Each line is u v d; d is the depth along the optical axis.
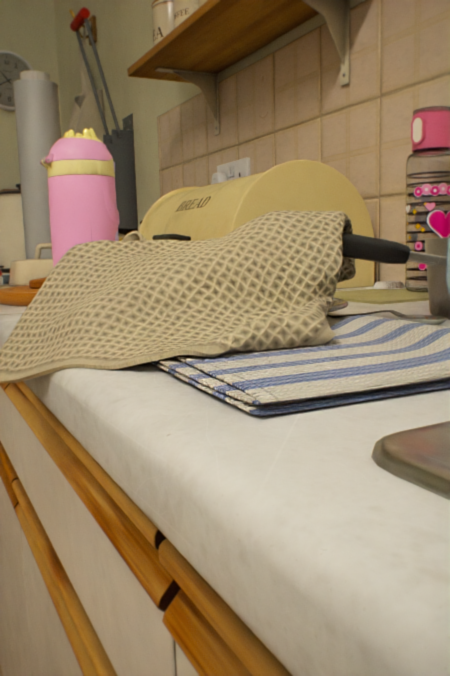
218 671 0.229
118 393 0.299
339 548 0.142
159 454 0.225
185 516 0.203
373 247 0.502
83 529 0.425
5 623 1.053
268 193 0.872
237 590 0.172
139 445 0.242
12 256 1.474
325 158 1.096
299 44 1.135
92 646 0.418
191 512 0.198
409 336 0.361
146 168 1.915
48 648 0.626
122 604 0.350
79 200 0.634
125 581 0.340
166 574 0.283
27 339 0.453
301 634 0.143
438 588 0.123
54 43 2.785
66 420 0.360
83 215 0.636
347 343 0.369
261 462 0.198
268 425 0.238
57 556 0.542
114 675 0.388
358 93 1.003
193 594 0.233
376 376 0.282
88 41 2.342
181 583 0.243
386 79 0.944
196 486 0.196
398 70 0.920
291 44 1.158
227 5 1.022
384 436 0.211
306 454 0.204
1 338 0.601
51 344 0.426
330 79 1.064
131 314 0.409
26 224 1.184
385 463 0.188
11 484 0.734
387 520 0.154
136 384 0.318
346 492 0.172
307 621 0.140
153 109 1.819
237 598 0.173
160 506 0.224
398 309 0.634
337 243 0.455
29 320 0.470
